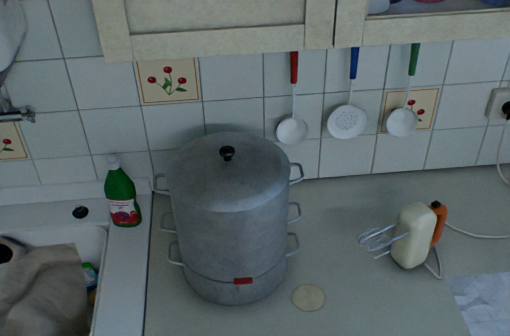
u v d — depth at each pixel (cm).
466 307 125.2
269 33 95.5
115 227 147.2
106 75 132.1
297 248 130.8
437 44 134.4
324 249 139.5
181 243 122.2
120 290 131.4
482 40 134.7
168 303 128.2
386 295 128.3
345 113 140.1
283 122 141.6
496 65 139.8
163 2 91.1
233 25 94.8
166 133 144.7
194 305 127.6
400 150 155.5
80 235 149.5
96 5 89.7
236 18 94.1
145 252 140.3
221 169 112.0
